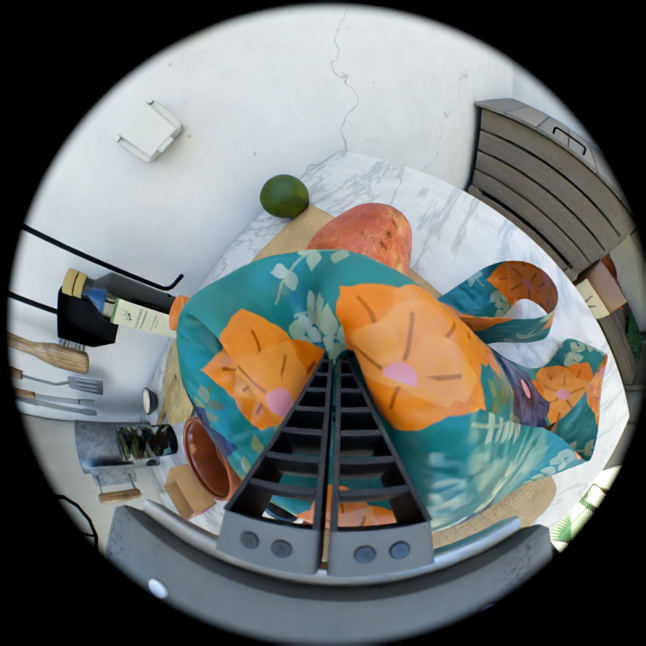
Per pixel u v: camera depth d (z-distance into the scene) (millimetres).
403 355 55
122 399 315
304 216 244
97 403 229
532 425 53
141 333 283
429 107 218
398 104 204
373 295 61
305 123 196
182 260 267
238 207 270
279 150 223
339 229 102
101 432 170
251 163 217
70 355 101
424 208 179
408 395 54
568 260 324
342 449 55
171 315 159
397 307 57
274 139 200
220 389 78
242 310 76
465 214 157
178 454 262
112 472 133
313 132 219
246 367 64
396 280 61
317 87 135
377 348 58
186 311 62
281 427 51
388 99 188
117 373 268
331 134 237
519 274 102
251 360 66
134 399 359
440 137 330
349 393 66
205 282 320
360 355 65
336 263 76
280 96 131
